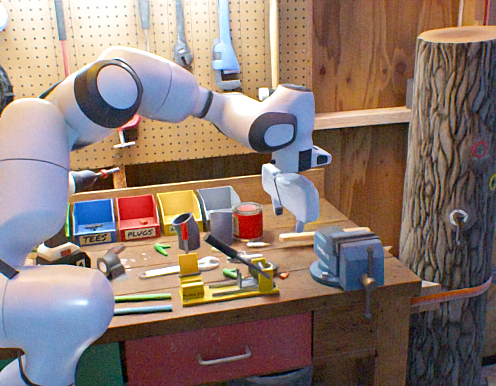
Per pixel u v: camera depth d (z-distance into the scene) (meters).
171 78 1.002
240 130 1.179
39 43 1.618
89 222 1.784
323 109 1.982
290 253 1.545
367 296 1.253
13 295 0.747
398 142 2.088
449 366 1.564
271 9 1.710
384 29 1.950
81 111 0.862
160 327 1.250
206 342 1.301
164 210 1.831
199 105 1.183
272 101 1.180
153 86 0.981
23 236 0.795
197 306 1.293
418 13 1.962
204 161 1.935
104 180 1.873
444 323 1.533
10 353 1.185
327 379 2.328
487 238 1.477
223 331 1.303
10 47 1.604
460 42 1.316
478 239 1.454
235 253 1.266
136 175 1.893
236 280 1.407
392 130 2.068
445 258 1.481
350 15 1.907
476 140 1.364
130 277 1.439
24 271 0.774
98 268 1.457
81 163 1.744
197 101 1.174
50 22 1.609
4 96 1.584
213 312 1.270
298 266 1.469
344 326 1.402
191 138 1.803
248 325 1.314
